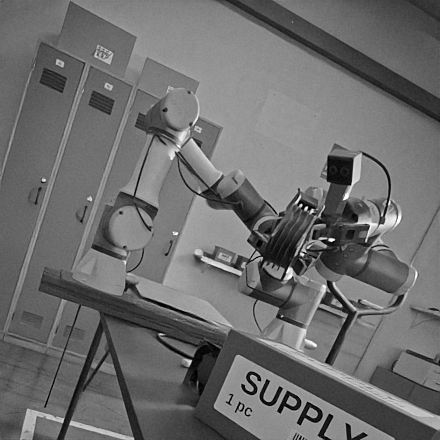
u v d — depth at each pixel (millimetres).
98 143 2785
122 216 898
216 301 3687
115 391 2951
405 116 3476
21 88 3017
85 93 2692
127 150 2823
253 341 531
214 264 3344
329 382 464
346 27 3220
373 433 430
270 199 3505
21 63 2974
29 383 2536
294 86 3284
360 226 641
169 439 479
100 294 1024
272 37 3164
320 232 622
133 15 2993
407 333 4064
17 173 2764
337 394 457
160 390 636
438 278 3946
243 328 3797
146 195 910
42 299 3018
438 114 3437
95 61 2704
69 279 1023
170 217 2989
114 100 2730
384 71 3280
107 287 1049
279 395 501
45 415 2223
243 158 3380
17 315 3024
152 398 589
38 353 3103
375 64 3256
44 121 2702
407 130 3511
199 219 3465
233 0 3017
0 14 2876
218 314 1512
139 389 604
